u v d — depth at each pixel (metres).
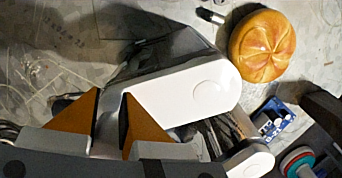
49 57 0.249
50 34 0.234
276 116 0.288
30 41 0.235
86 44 0.246
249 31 0.214
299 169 1.515
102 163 0.052
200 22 0.243
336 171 1.703
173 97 0.132
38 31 0.230
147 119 0.099
